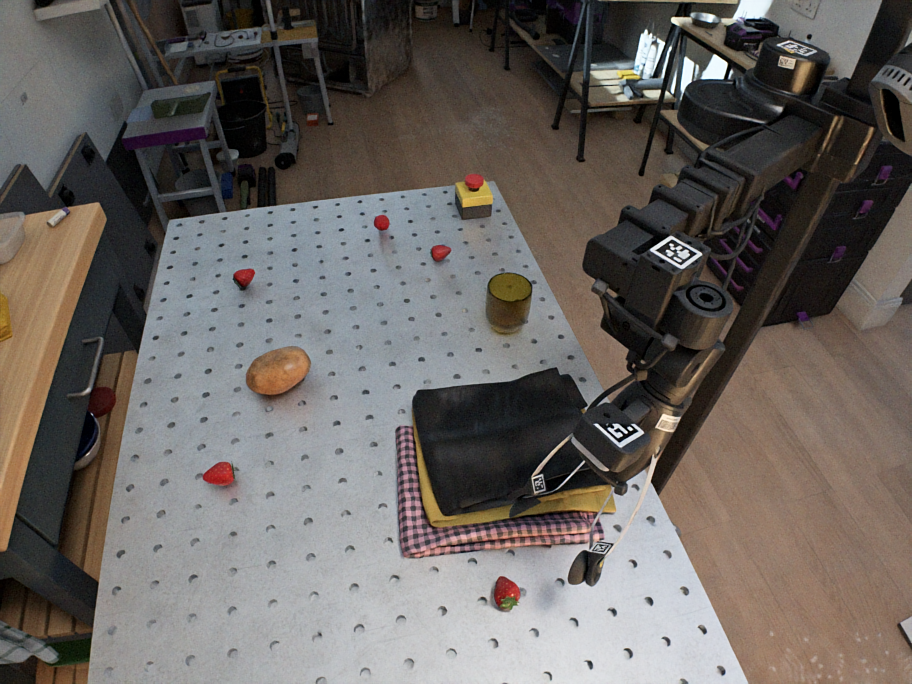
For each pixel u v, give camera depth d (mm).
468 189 1176
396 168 2809
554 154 2943
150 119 2133
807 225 711
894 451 1681
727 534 1496
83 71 2000
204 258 1086
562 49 3199
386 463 778
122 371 1216
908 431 1735
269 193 2568
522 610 645
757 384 1871
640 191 2707
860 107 575
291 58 3389
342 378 882
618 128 3183
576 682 590
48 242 913
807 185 685
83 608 754
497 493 721
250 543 693
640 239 451
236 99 2992
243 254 1096
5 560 613
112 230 1965
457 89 3515
